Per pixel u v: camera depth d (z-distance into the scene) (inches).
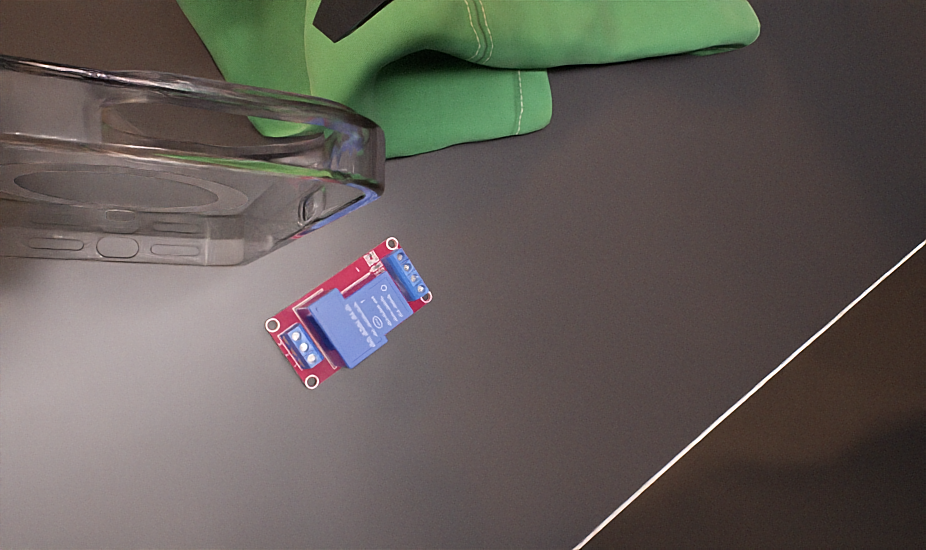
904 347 13.44
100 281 9.61
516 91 12.16
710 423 13.96
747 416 13.75
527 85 12.30
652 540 11.68
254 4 10.27
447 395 11.63
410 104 11.38
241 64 10.03
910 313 14.47
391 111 11.10
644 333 13.47
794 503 10.91
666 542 11.47
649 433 13.32
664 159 14.03
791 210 15.41
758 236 14.94
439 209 11.85
